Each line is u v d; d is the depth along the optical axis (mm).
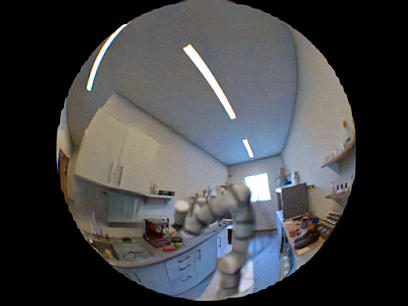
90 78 479
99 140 540
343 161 308
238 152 2920
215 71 898
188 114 1518
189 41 582
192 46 634
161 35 471
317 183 849
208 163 2750
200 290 405
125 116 1045
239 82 1010
